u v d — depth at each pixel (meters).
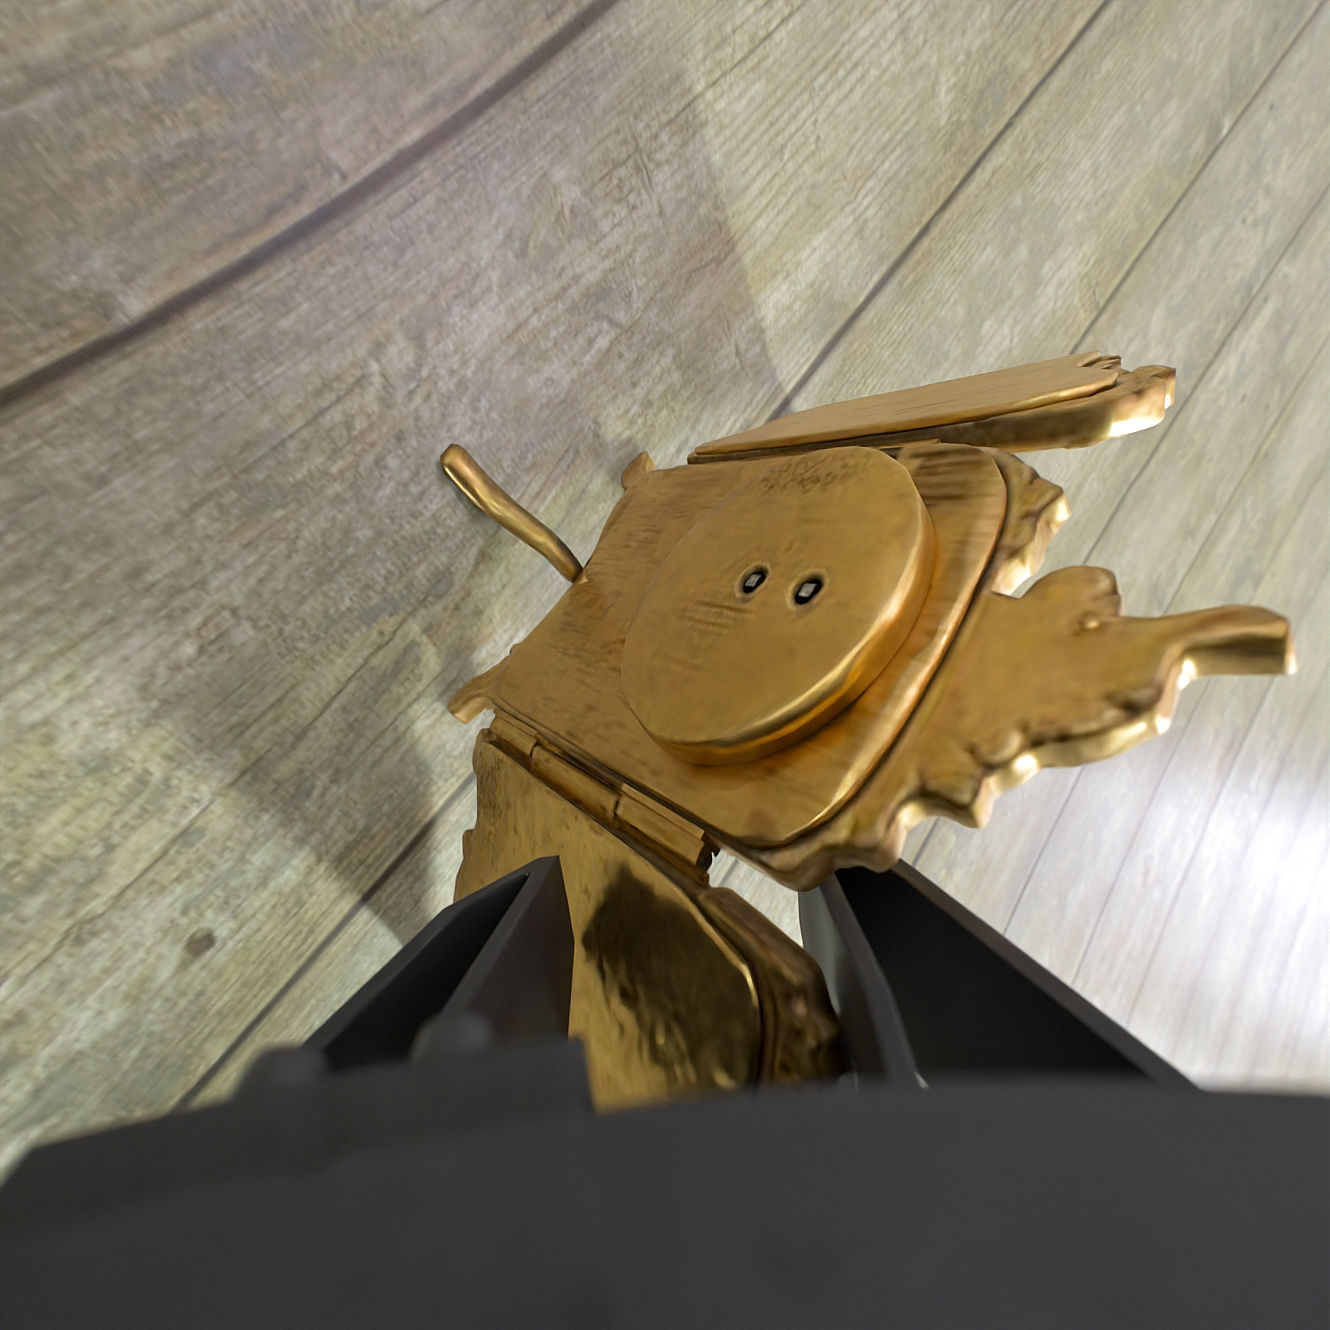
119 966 0.123
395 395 0.136
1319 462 0.524
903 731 0.075
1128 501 0.357
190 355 0.118
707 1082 0.077
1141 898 0.439
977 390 0.124
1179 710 0.440
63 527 0.112
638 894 0.088
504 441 0.150
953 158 0.234
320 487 0.130
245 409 0.122
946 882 0.296
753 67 0.180
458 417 0.143
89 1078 0.124
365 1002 0.073
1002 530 0.084
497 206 0.144
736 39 0.175
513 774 0.119
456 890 0.141
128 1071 0.126
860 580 0.083
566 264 0.154
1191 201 0.343
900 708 0.075
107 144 0.111
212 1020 0.132
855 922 0.066
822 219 0.201
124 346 0.114
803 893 0.090
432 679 0.146
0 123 0.106
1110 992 0.423
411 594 0.142
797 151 0.192
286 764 0.132
